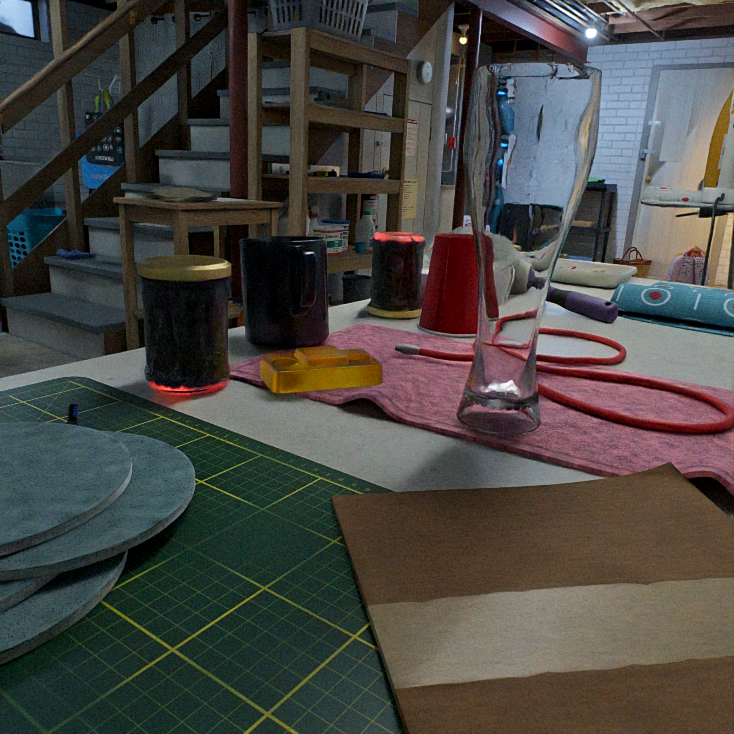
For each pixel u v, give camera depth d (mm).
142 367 598
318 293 666
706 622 280
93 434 388
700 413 539
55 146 6052
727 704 236
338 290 4330
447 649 252
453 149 7017
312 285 609
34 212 4052
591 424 502
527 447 453
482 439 464
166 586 288
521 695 232
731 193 1318
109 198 3871
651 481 396
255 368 598
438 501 367
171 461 371
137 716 220
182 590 286
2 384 536
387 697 234
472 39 4820
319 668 245
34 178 3387
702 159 6347
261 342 666
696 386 612
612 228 6969
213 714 223
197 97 4227
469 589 290
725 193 1324
